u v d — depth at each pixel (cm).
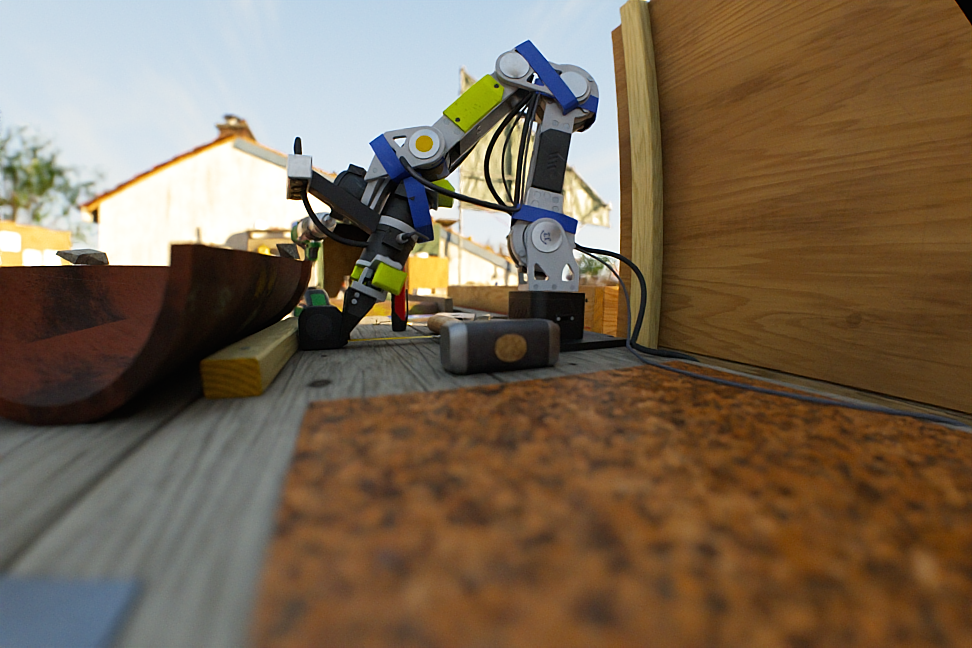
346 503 9.9
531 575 7.2
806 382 27.0
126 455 11.1
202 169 400.7
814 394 18.9
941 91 12.3
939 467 8.0
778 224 28.6
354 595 6.4
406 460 12.9
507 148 574.1
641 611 5.8
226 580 6.2
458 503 10.2
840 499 8.1
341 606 6.0
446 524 9.1
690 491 10.1
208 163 402.6
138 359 13.6
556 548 8.1
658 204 42.4
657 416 17.1
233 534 7.9
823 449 11.5
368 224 36.8
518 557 7.8
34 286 16.4
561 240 37.1
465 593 6.7
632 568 7.1
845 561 5.7
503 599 6.5
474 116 35.3
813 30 20.1
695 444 13.5
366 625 5.6
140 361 13.6
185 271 13.9
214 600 5.6
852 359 22.7
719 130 33.1
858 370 22.2
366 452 13.4
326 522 8.8
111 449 11.0
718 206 35.1
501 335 26.8
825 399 16.9
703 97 34.0
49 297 17.9
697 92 34.6
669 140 40.2
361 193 36.9
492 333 26.5
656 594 6.2
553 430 15.9
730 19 27.7
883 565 5.1
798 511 8.0
